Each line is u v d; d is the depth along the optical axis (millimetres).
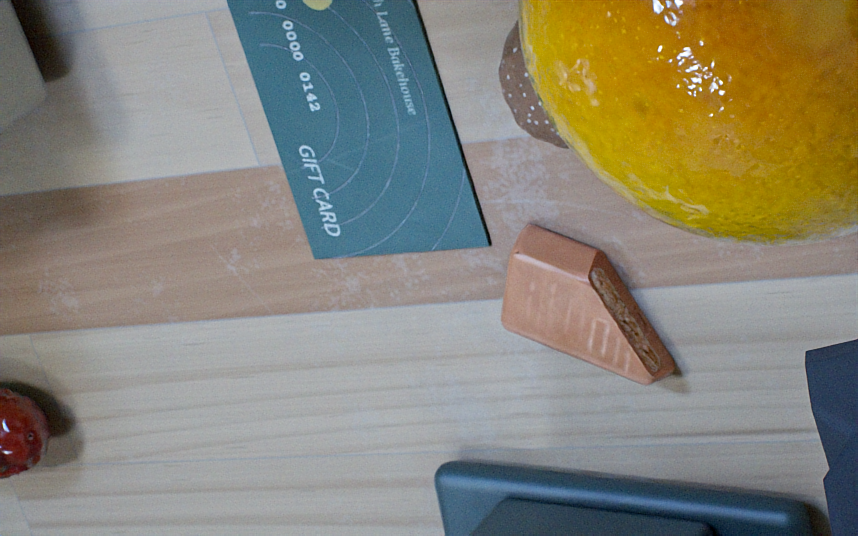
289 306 676
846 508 115
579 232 619
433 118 623
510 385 651
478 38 607
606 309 610
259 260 674
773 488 625
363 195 645
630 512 635
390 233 646
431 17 611
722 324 610
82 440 740
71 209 700
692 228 498
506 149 618
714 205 483
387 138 633
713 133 469
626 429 639
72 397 734
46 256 713
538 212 622
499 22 602
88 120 682
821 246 587
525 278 618
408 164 633
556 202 618
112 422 730
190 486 726
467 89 616
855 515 115
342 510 701
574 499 642
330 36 627
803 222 486
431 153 628
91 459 742
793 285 595
